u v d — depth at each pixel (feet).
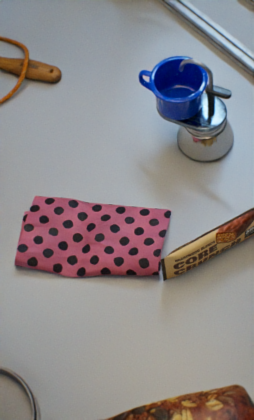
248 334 3.014
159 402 2.564
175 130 3.515
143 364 2.998
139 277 3.178
